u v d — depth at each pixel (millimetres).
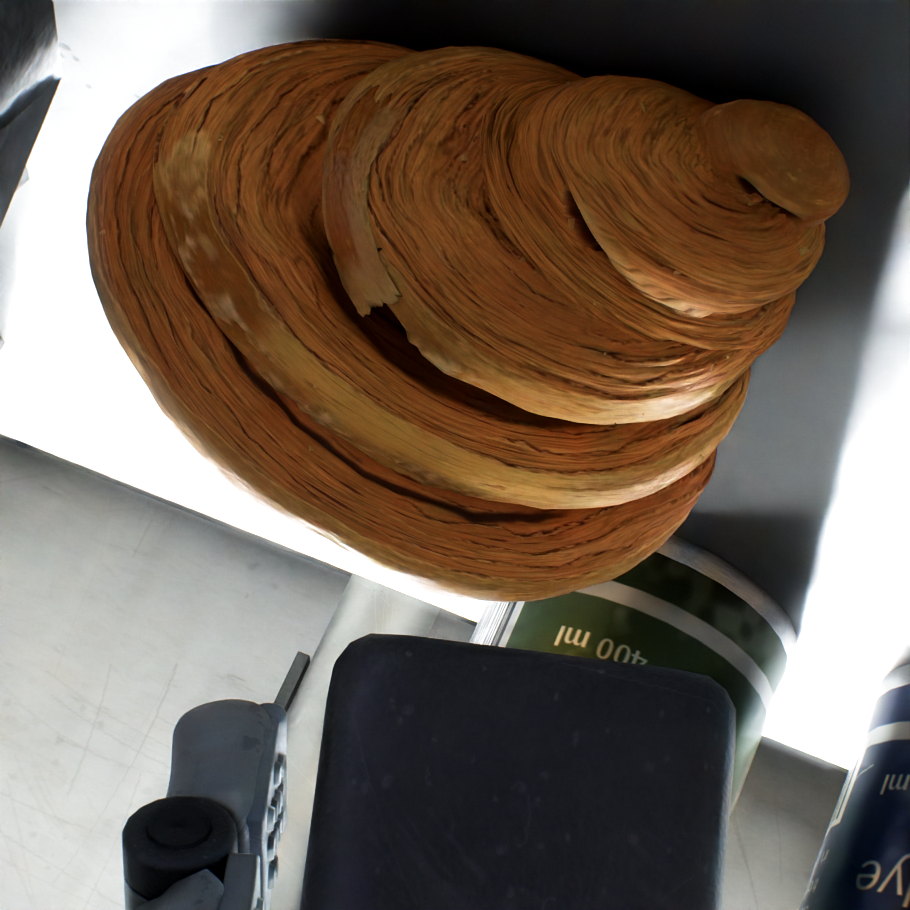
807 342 429
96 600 2671
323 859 140
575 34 380
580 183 368
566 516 408
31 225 511
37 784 2579
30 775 2583
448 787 140
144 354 386
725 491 488
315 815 141
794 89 370
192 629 2658
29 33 430
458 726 141
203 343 386
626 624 504
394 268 376
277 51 390
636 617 505
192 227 383
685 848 140
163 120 393
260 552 2699
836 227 396
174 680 2632
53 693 2624
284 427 389
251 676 2636
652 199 366
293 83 388
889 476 457
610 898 139
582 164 367
